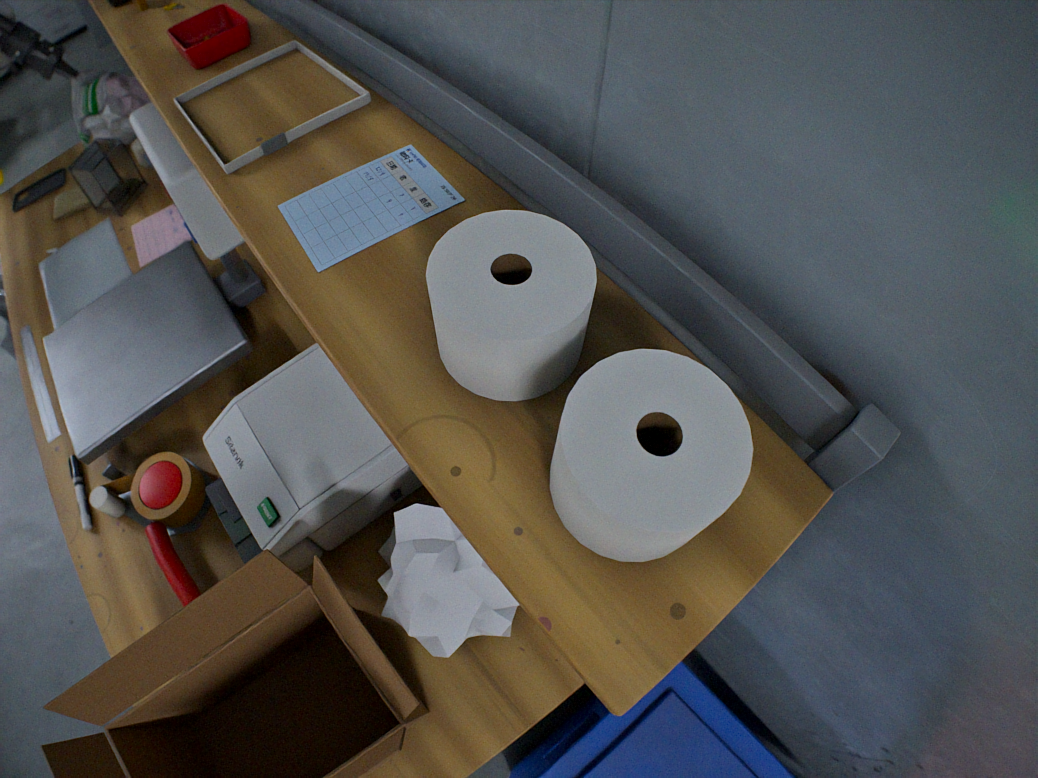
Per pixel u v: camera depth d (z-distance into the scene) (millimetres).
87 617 1475
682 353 415
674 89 342
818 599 537
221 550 747
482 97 531
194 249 945
